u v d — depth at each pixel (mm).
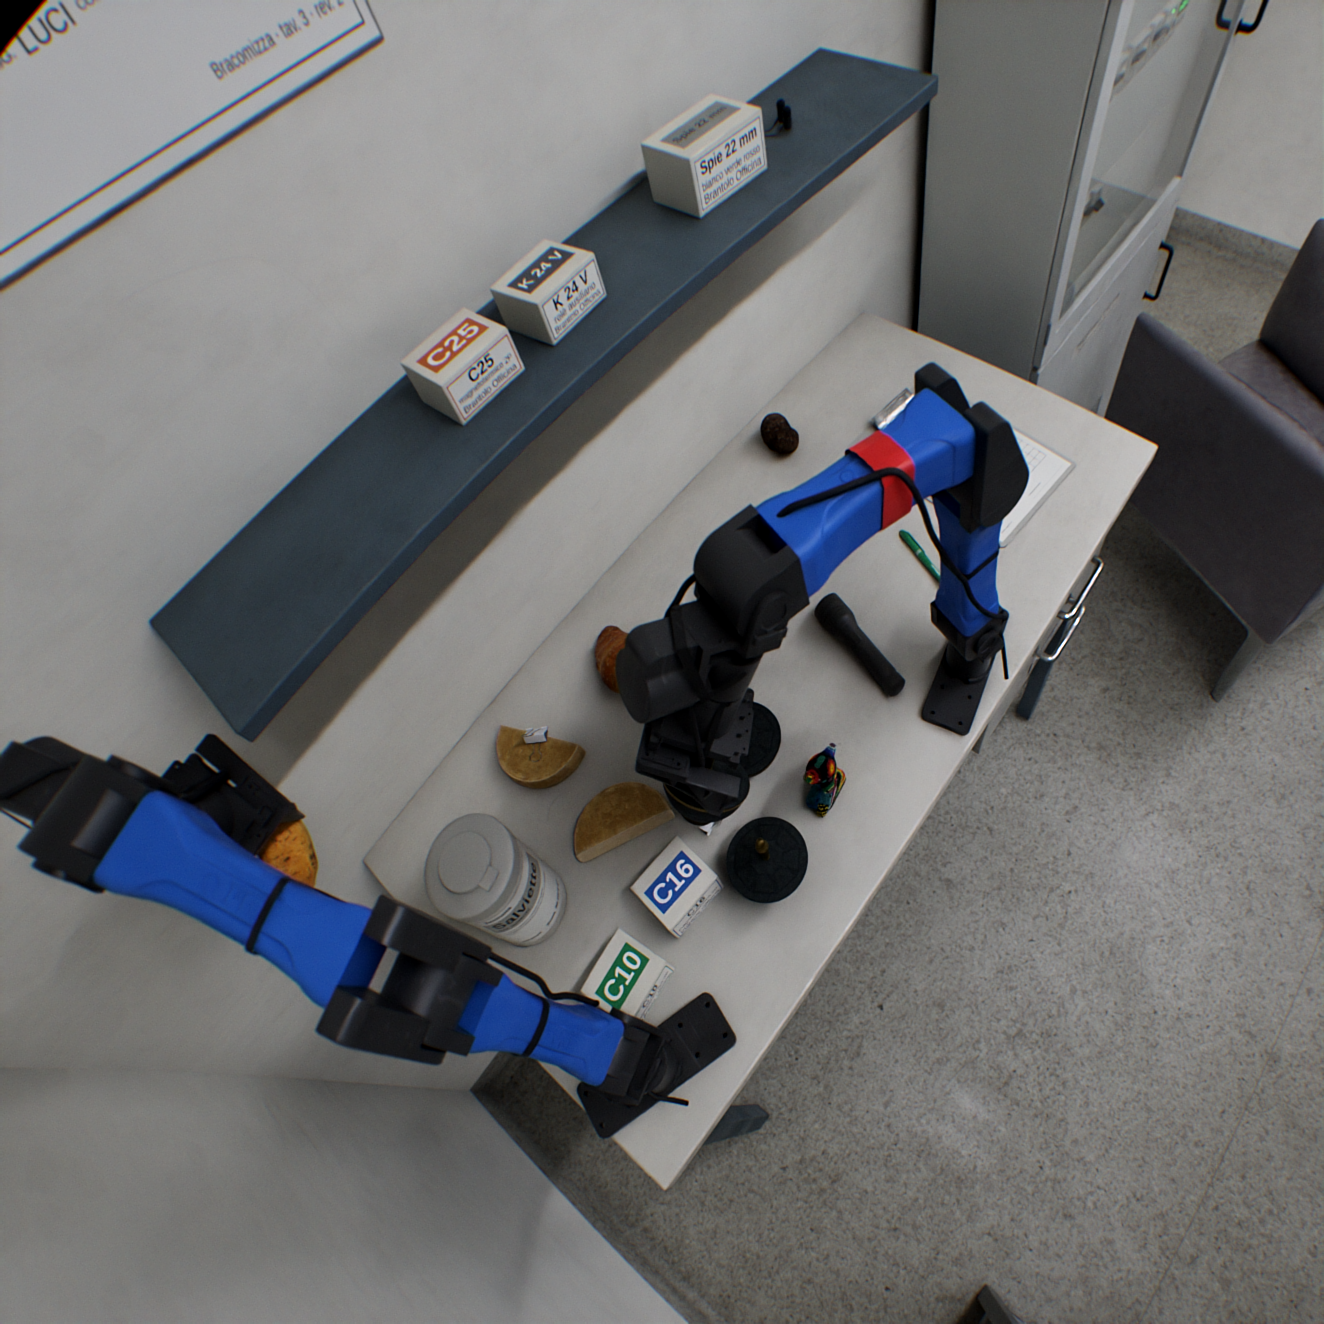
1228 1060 1522
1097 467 1078
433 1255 941
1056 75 910
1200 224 2549
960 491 599
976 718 936
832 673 983
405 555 569
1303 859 1670
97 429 483
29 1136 616
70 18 380
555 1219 1342
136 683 590
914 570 1033
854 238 1135
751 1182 1544
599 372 638
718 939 864
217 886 399
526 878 781
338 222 541
